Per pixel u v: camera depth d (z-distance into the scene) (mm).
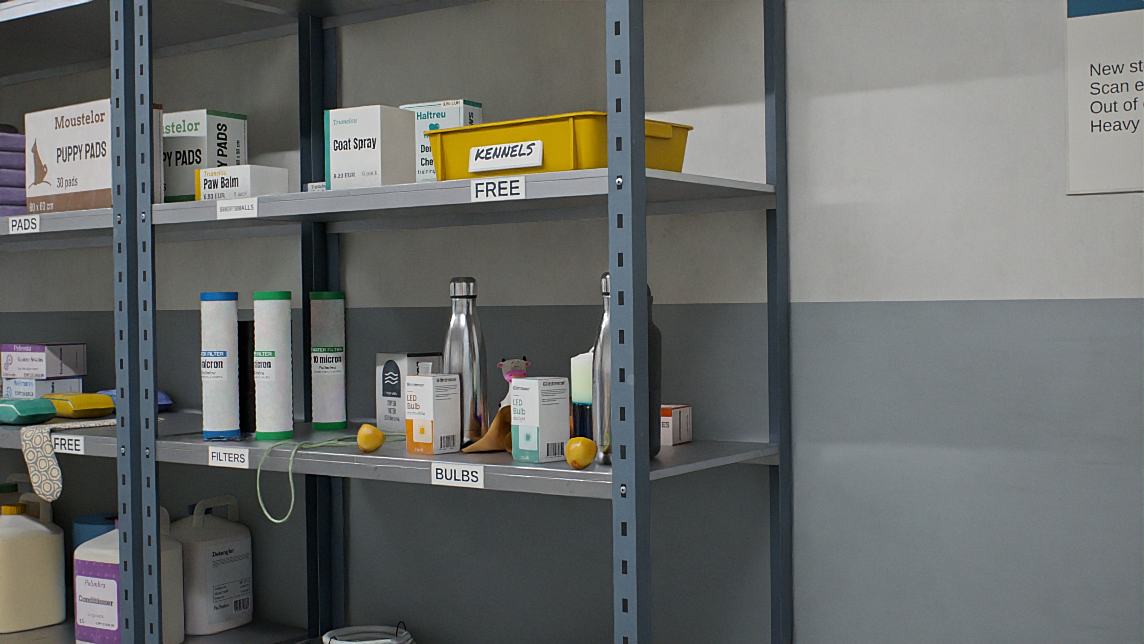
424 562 2628
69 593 3152
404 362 2437
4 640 2706
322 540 2727
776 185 2142
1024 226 1975
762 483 2220
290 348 2373
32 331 3327
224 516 2946
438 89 2589
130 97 2400
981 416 2015
